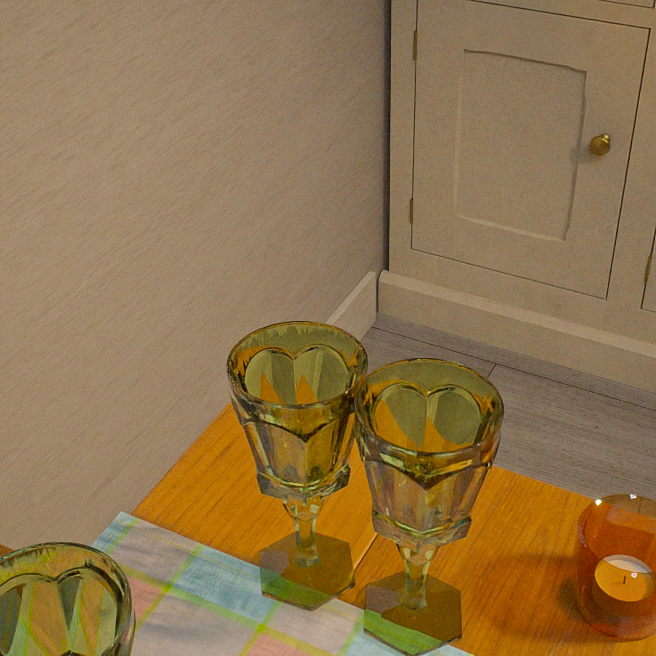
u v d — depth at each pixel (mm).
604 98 1746
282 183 1697
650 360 1964
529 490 794
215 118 1472
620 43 1684
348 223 1969
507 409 1973
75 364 1337
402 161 1999
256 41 1514
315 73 1697
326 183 1841
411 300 2151
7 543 1313
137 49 1279
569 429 1928
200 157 1465
